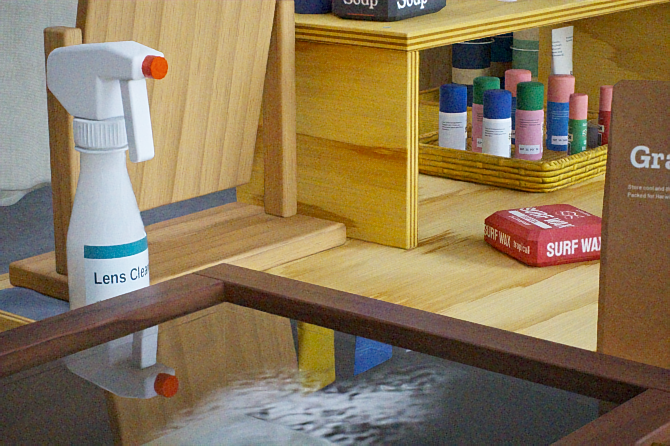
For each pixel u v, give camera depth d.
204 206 4.395
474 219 1.298
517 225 1.171
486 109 1.431
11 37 2.598
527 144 1.476
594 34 1.597
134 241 0.955
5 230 4.155
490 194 1.383
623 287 0.825
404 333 0.741
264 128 1.230
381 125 1.199
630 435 0.608
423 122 3.957
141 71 0.909
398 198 1.203
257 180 1.297
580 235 1.160
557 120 1.514
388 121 1.194
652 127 0.819
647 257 0.818
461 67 3.976
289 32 1.204
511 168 1.387
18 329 0.738
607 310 0.830
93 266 0.948
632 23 1.566
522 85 1.467
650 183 0.816
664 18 1.542
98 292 0.952
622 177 0.820
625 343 0.832
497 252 1.200
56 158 1.063
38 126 2.678
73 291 0.962
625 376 0.671
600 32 1.592
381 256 1.192
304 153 1.257
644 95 0.822
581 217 1.190
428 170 1.451
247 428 0.631
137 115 0.923
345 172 1.232
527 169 1.376
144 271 0.966
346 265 1.168
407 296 1.092
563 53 1.569
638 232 0.816
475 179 1.419
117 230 0.948
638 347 0.831
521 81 1.536
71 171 1.057
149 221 4.237
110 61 0.915
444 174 1.441
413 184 1.200
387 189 1.208
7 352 0.708
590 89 1.613
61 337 0.731
